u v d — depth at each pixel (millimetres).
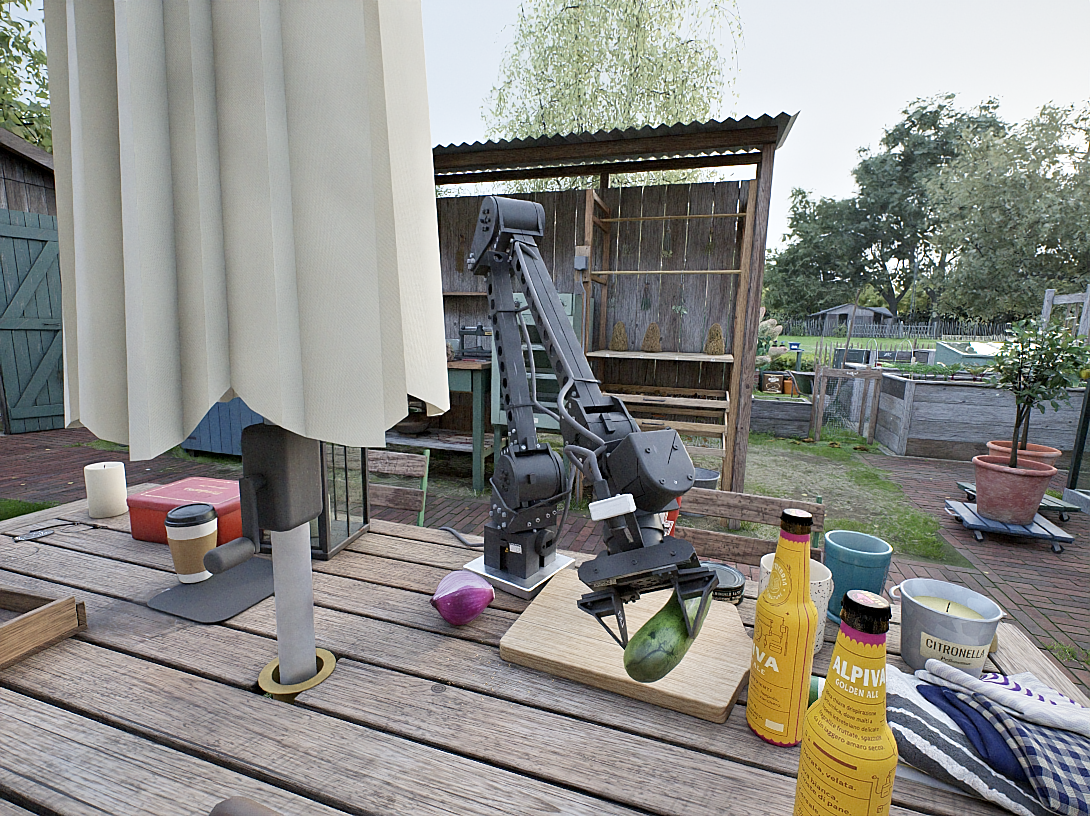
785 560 489
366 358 426
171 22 368
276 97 388
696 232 3368
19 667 592
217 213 390
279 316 398
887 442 5273
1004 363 2936
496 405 3386
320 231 408
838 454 4856
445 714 534
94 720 529
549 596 732
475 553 908
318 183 404
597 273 3163
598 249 3580
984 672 633
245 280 391
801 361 9991
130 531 967
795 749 502
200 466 4000
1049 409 4554
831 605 723
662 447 512
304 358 419
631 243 3505
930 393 4808
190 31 367
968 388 4711
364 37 399
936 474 4320
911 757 473
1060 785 425
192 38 369
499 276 849
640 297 3540
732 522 3003
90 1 368
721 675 575
